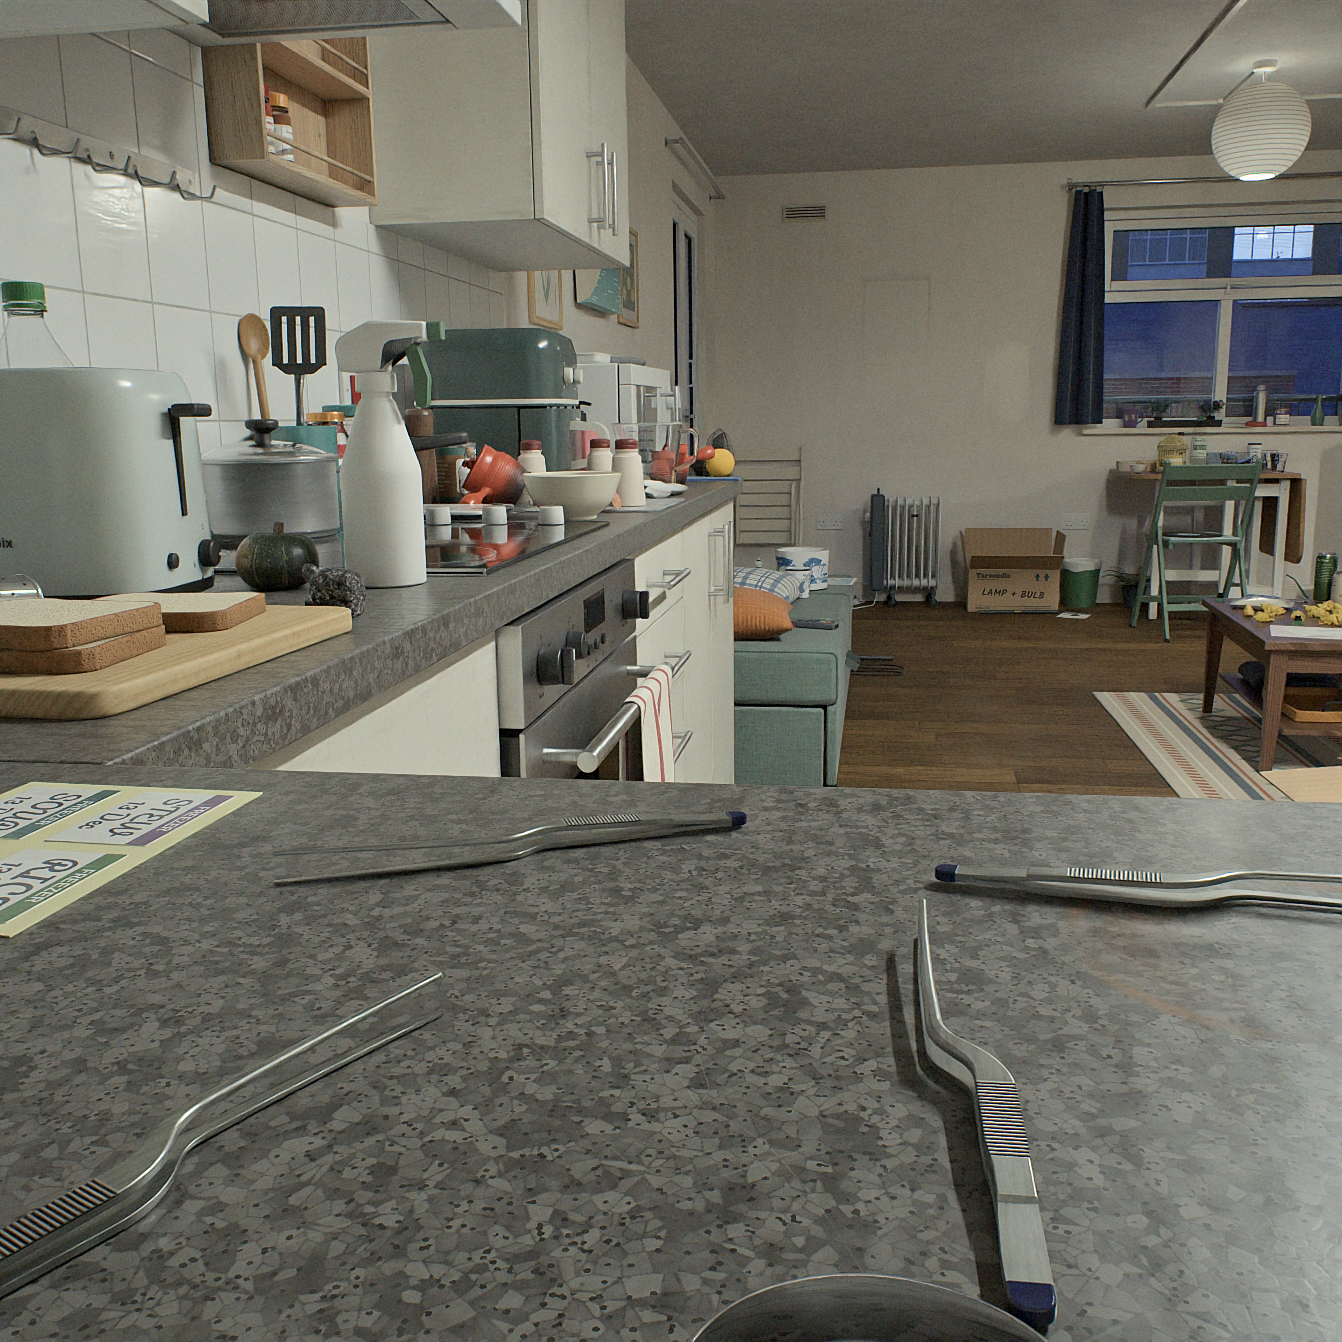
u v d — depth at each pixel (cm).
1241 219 692.1
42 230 145.4
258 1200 25.1
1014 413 716.0
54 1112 28.4
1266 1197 24.7
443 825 48.1
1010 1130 25.7
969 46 469.1
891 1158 26.2
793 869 42.9
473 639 109.8
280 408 203.7
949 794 51.1
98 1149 26.9
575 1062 30.3
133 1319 21.8
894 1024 31.9
